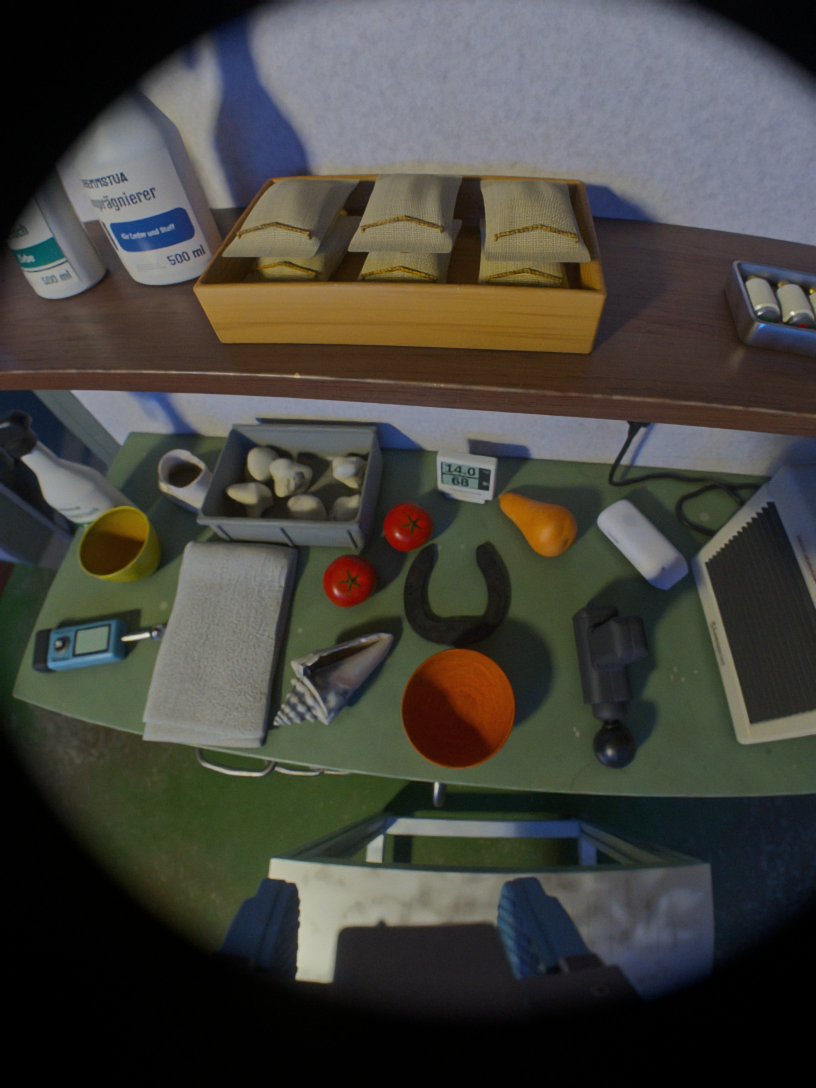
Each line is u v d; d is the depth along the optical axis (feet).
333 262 1.026
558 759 1.634
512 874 1.694
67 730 4.065
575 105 1.051
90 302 1.089
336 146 1.174
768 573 1.449
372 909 1.617
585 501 2.199
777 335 0.958
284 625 1.863
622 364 0.964
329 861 1.769
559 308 0.882
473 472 2.039
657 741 1.662
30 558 4.875
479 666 1.706
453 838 3.778
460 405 0.974
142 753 4.024
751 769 1.601
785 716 1.346
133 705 1.685
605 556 2.053
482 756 1.522
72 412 2.279
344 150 1.183
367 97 1.065
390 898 1.641
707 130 1.058
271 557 1.925
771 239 1.262
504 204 0.886
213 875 3.525
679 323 1.039
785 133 1.024
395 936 0.244
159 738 1.581
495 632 1.874
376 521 2.131
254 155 1.196
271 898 0.376
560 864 3.673
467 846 3.747
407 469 2.283
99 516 1.862
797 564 1.315
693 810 3.875
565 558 2.046
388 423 2.196
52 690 1.688
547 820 3.539
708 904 1.611
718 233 1.262
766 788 1.563
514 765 1.623
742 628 1.597
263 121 1.115
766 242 1.251
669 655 1.829
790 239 1.271
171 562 2.009
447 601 1.939
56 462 1.676
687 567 1.915
